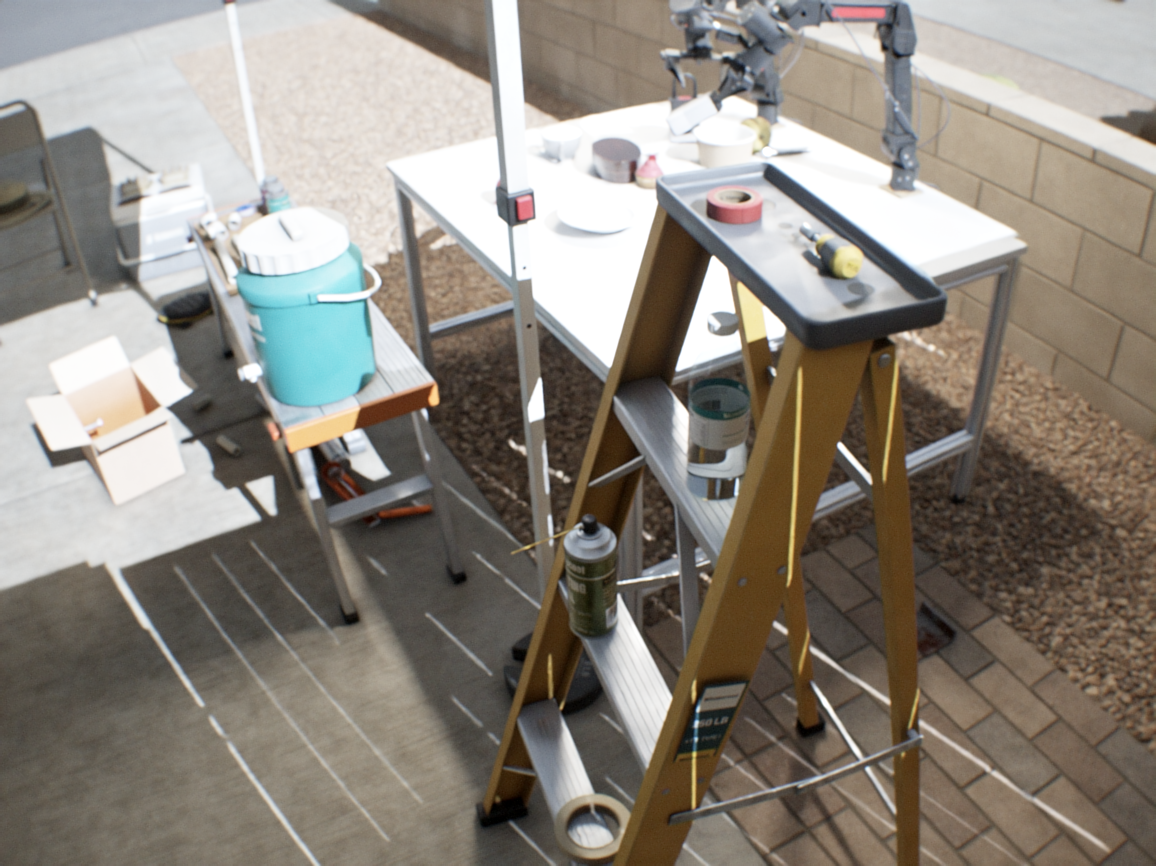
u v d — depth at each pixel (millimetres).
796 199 1074
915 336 3049
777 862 1649
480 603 2225
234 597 2267
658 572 1980
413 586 2278
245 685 2046
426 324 2766
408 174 2427
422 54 6148
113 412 2764
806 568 2256
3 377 3170
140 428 2427
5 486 2657
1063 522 2306
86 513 2542
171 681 2056
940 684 1945
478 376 2981
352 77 5822
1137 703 1838
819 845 1674
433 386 2030
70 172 4905
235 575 2328
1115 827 1609
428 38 6503
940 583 2182
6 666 2086
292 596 2265
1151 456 2493
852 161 2376
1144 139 4193
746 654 1028
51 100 6324
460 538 2405
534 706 1583
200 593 2281
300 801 1802
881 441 938
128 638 2162
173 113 5591
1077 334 2689
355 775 1852
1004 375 2847
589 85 4885
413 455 2684
